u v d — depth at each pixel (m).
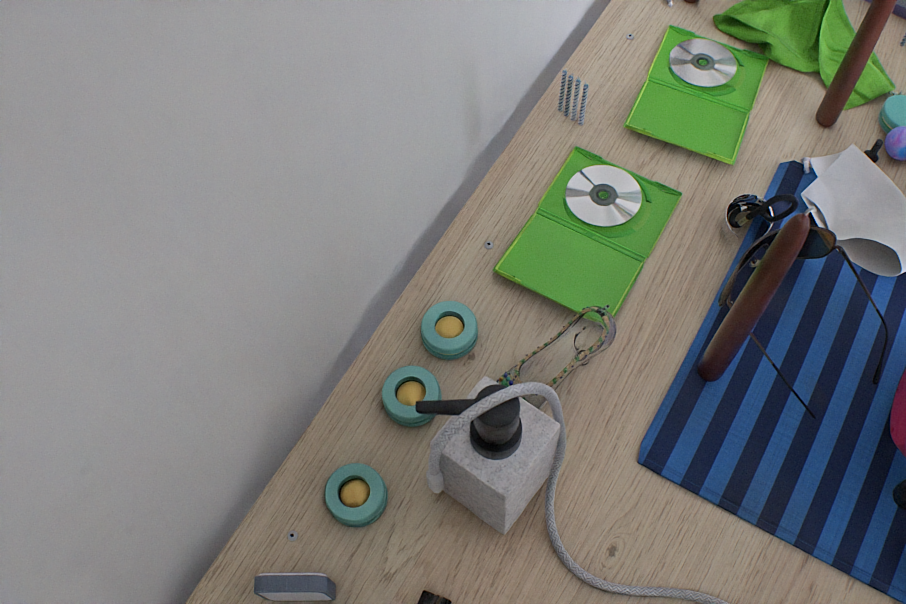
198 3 0.369
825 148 0.811
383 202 0.673
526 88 0.864
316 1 0.453
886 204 0.768
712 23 0.898
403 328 0.738
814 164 0.790
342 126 0.551
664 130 0.815
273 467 0.729
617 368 0.711
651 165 0.809
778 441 0.669
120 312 0.428
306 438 0.695
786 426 0.675
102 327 0.420
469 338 0.707
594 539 0.645
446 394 0.708
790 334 0.714
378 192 0.655
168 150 0.402
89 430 0.450
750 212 0.718
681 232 0.772
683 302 0.738
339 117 0.542
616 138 0.826
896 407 0.654
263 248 0.535
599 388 0.704
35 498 0.430
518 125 0.900
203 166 0.435
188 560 0.654
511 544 0.646
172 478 0.567
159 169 0.403
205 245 0.472
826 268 0.742
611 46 0.886
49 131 0.326
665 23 0.900
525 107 0.892
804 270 0.742
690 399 0.691
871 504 0.640
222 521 0.681
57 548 0.471
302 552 0.650
